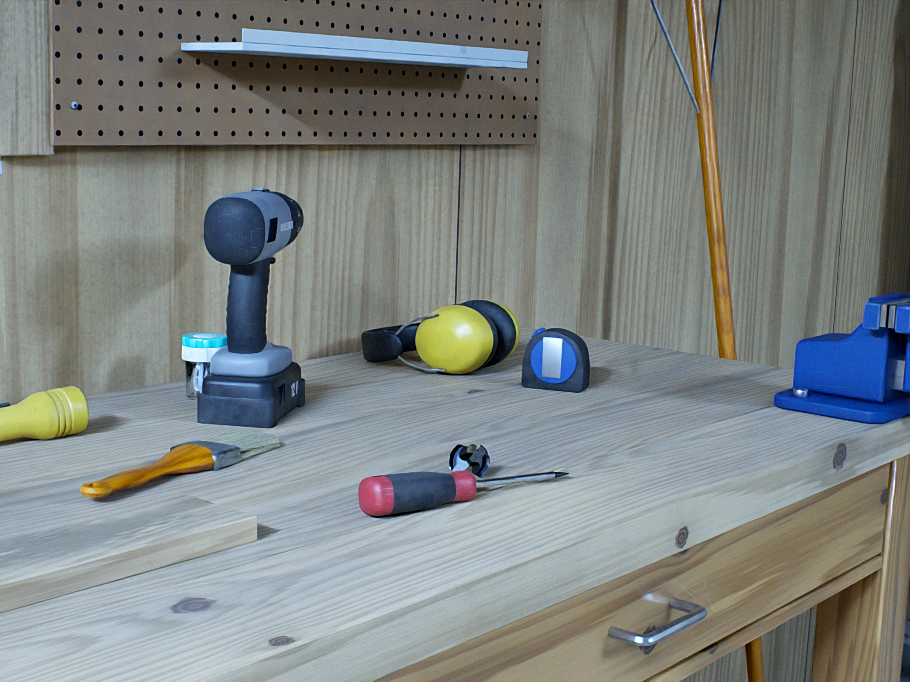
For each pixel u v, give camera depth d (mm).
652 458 1292
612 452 1310
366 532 1042
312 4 1631
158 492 1128
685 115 2340
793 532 1407
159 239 1537
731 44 2426
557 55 2047
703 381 1669
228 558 972
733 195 2500
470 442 1330
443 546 1015
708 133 2078
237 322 1362
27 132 1376
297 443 1304
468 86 1865
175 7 1482
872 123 2913
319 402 1483
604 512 1114
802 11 2611
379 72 1732
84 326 1476
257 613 870
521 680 1070
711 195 2085
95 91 1419
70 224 1446
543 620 1082
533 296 2079
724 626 1318
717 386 1641
